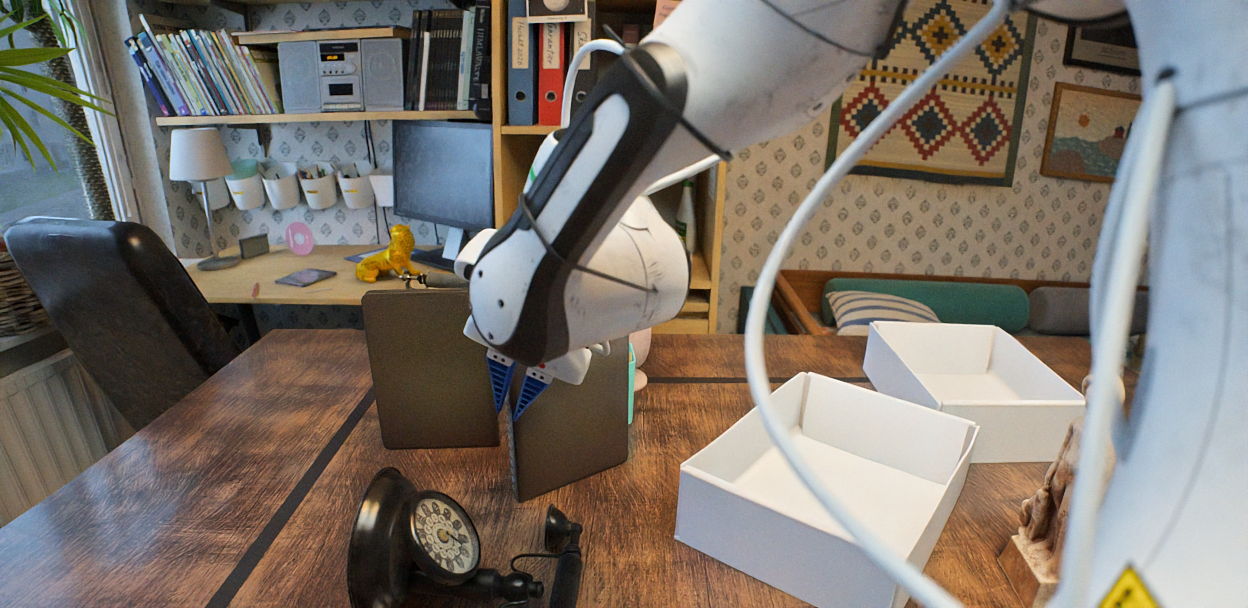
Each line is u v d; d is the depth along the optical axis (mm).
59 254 1069
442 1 1957
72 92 1477
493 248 429
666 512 786
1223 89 167
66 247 1060
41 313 1332
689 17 336
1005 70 2158
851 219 2341
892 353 1063
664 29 344
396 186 2008
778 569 659
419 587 583
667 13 1471
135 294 1106
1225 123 167
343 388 1033
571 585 605
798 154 2240
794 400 957
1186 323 185
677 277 501
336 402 986
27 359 1418
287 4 1906
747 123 351
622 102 344
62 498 696
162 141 1859
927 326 1193
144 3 1736
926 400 922
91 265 1075
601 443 845
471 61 1790
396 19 1963
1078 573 157
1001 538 753
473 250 587
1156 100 185
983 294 2264
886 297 1911
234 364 1087
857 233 2362
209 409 929
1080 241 2440
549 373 655
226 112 1775
